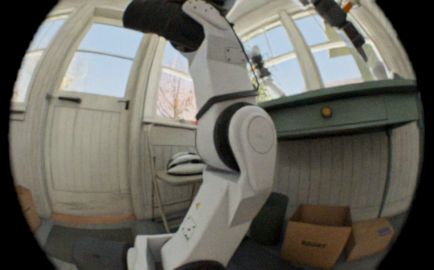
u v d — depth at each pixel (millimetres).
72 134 573
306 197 725
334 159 615
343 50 1346
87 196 597
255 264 269
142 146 918
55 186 375
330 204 578
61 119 488
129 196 870
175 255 191
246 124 203
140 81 909
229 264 300
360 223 263
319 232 305
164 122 997
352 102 239
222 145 216
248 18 1159
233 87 258
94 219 558
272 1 875
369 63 638
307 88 801
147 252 200
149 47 950
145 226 715
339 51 1435
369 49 475
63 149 498
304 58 749
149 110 963
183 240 220
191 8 198
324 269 196
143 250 185
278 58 977
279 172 910
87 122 680
